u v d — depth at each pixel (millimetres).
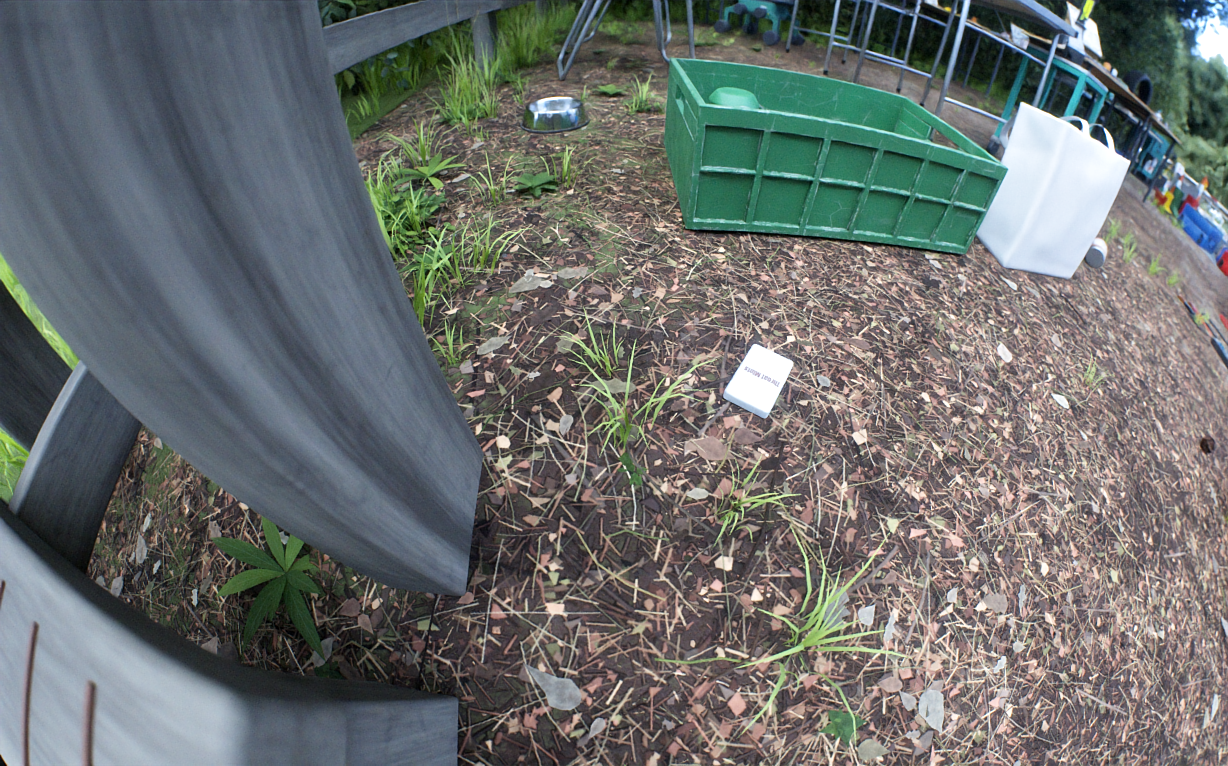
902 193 617
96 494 158
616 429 444
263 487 143
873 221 673
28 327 180
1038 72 3607
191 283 86
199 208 85
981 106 2319
